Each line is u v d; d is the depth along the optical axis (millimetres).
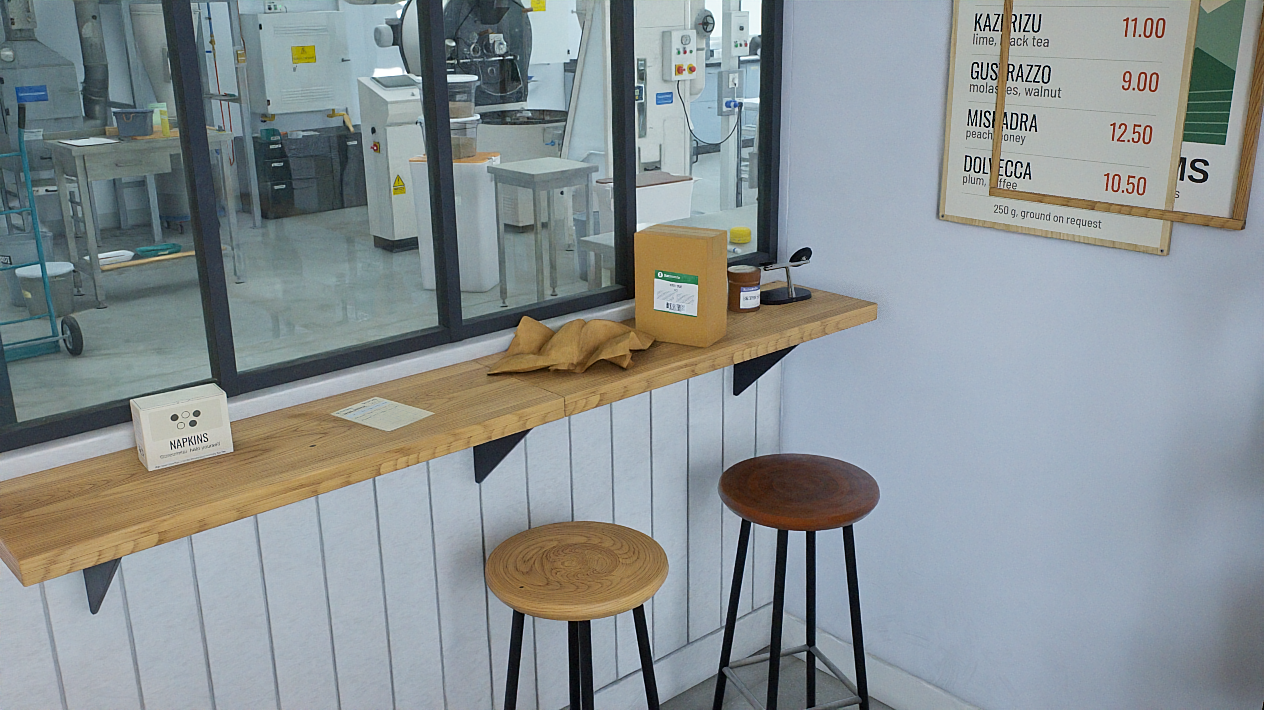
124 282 7165
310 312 6452
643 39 7264
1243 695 2232
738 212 4507
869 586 2893
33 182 8071
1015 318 2424
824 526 2250
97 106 8021
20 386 5332
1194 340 2154
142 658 1988
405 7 8648
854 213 2677
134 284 7114
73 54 8322
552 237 6608
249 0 9062
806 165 2752
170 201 8430
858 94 2597
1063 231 2284
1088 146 2208
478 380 2174
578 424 2534
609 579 2030
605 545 2153
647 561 2087
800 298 2667
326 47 9224
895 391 2700
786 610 3138
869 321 2638
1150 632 2349
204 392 1830
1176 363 2189
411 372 2208
